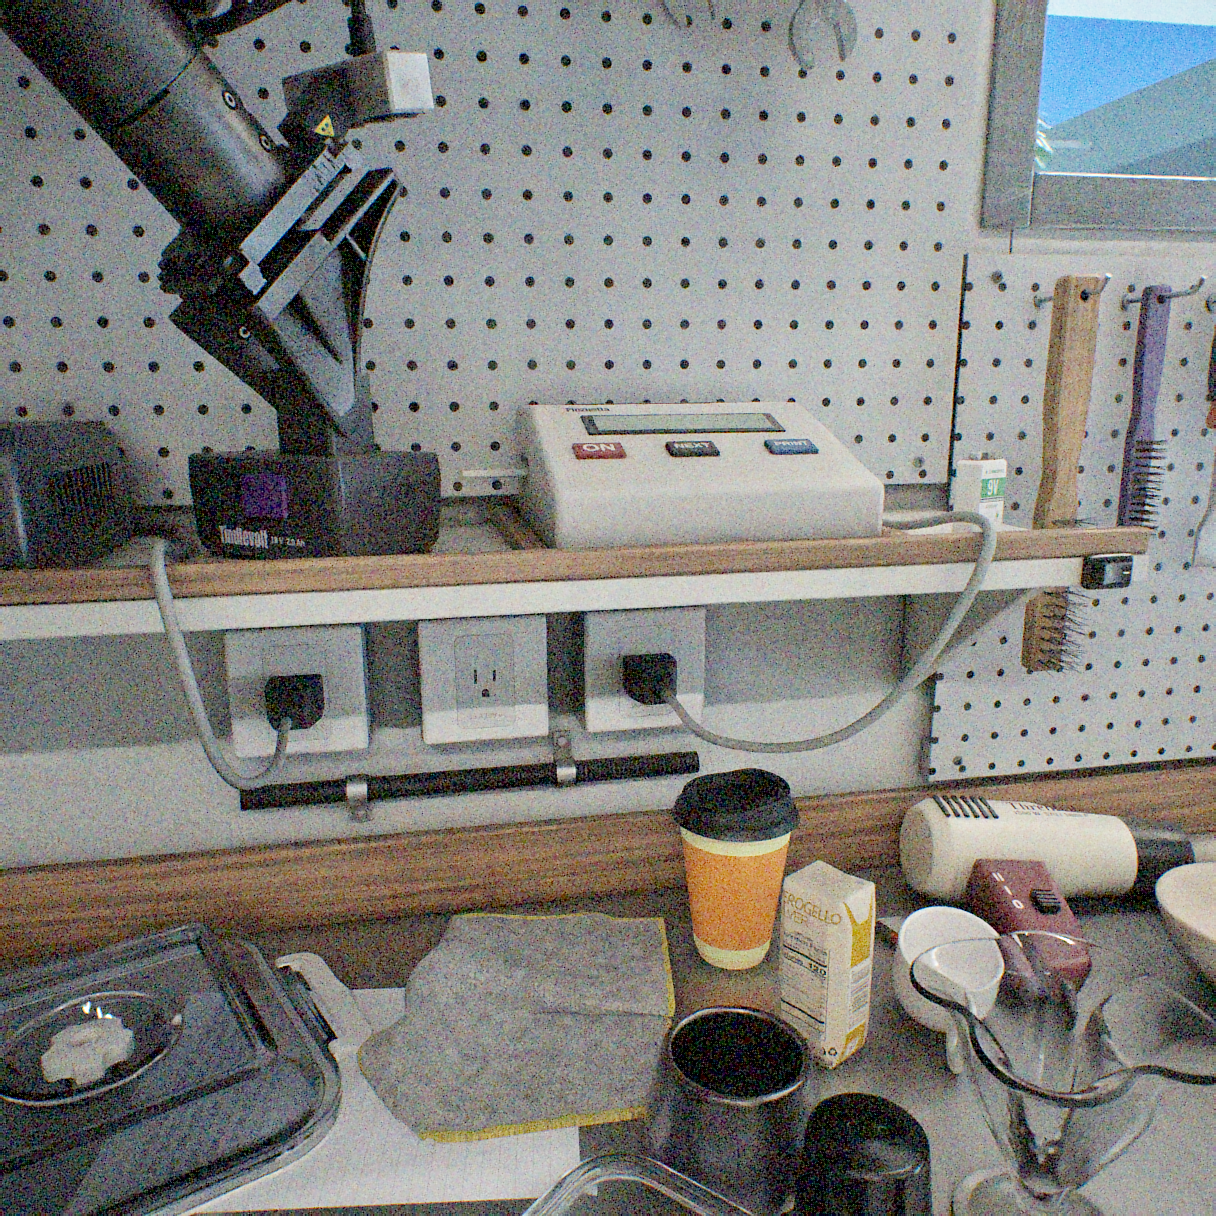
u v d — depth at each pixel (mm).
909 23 613
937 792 749
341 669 617
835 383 658
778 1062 476
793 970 532
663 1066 438
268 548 488
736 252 626
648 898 712
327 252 428
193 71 390
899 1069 529
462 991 565
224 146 404
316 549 468
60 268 558
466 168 585
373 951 649
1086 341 634
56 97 539
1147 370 663
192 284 427
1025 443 694
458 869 690
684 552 452
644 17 584
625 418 536
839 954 511
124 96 379
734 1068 491
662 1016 570
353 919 684
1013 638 728
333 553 462
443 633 624
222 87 402
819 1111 390
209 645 639
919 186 638
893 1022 568
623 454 490
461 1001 563
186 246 443
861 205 634
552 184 596
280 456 482
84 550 489
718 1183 414
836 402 661
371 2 556
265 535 487
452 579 435
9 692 622
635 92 593
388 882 682
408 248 589
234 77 552
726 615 701
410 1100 495
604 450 492
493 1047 544
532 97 583
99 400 577
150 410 584
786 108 611
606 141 596
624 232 610
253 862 661
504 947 640
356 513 464
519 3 570
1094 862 671
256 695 611
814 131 618
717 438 521
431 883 689
